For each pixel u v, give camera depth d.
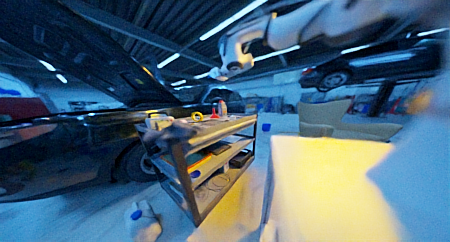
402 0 0.099
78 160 0.614
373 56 2.756
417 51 2.382
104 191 0.964
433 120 0.111
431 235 0.095
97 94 12.721
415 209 0.113
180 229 0.647
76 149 0.602
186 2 3.009
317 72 3.483
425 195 0.110
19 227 0.689
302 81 3.927
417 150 0.119
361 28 0.255
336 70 3.374
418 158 0.117
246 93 10.410
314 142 0.318
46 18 0.675
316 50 6.076
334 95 6.756
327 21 0.289
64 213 0.772
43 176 0.545
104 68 1.111
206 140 0.464
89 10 2.878
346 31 0.269
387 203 0.125
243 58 0.472
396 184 0.129
